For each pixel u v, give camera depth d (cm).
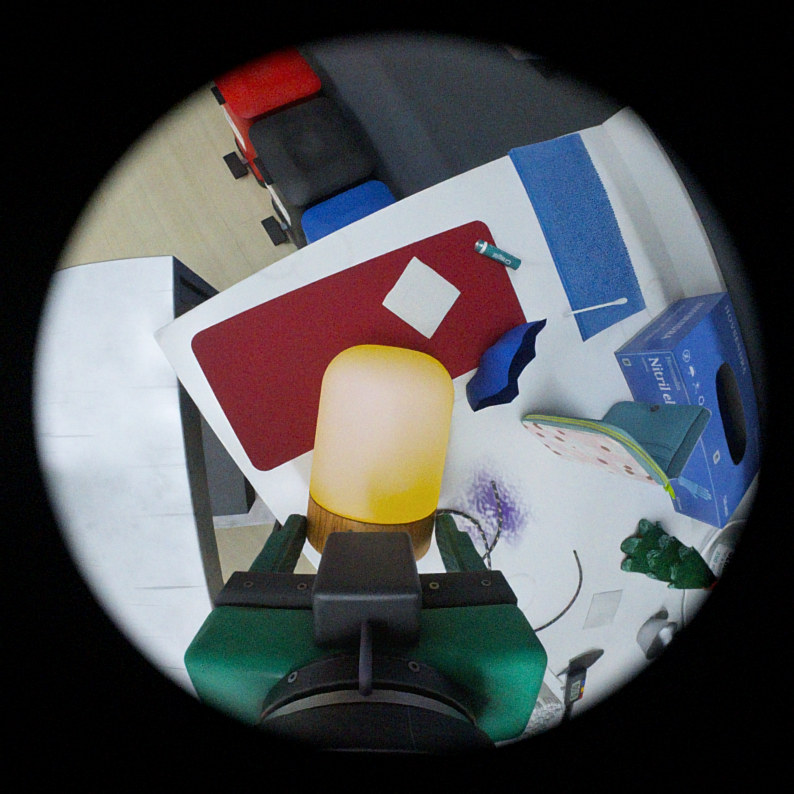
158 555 28.9
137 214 95.0
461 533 18.3
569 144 28.9
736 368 28.3
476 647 8.8
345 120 73.6
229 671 7.7
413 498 18.6
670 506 35.9
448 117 52.2
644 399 31.7
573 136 28.7
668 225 31.5
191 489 29.6
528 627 9.6
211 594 30.8
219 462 83.6
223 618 9.4
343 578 9.1
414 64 49.4
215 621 9.2
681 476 32.4
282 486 25.4
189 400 31.4
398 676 7.2
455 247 27.3
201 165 98.7
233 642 8.5
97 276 26.1
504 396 25.2
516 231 28.8
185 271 30.6
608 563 34.0
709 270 29.9
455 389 28.3
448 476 28.6
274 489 25.3
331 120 71.8
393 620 8.6
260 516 96.5
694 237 29.5
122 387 27.4
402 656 8.2
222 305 23.6
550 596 32.3
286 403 24.9
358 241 25.6
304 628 9.4
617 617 35.3
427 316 26.8
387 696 6.6
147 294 27.5
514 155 27.9
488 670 8.3
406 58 49.7
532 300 29.6
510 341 23.5
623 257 31.2
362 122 76.8
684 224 29.7
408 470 18.2
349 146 73.3
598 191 30.2
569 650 33.8
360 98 70.5
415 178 72.9
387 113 65.9
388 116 66.3
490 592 11.5
